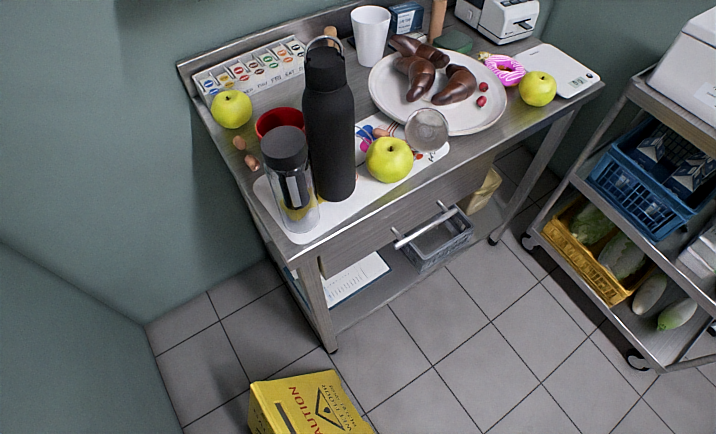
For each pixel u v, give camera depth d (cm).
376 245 73.4
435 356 130.3
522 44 89.8
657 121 108.1
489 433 115.6
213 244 125.2
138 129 77.6
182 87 76.8
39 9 51.2
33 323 72.5
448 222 136.0
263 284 145.6
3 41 51.3
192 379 125.4
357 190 63.0
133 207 92.7
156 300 128.8
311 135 48.5
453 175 68.2
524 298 141.4
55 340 77.0
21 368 62.6
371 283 123.9
